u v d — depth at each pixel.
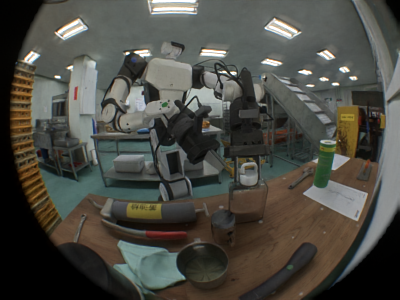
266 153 0.267
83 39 1.046
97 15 0.777
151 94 0.558
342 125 0.735
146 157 2.783
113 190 1.203
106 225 0.146
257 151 0.273
